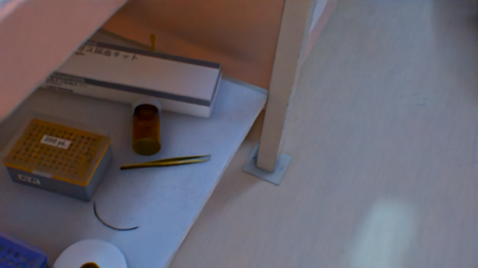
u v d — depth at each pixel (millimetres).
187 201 761
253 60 990
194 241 961
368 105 1216
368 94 1239
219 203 1017
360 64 1305
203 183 783
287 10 764
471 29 1430
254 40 954
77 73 845
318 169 1088
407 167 1109
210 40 1001
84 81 849
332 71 1281
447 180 1095
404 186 1076
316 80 1257
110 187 766
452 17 1458
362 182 1075
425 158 1128
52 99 866
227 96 900
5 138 808
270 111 936
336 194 1051
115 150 809
